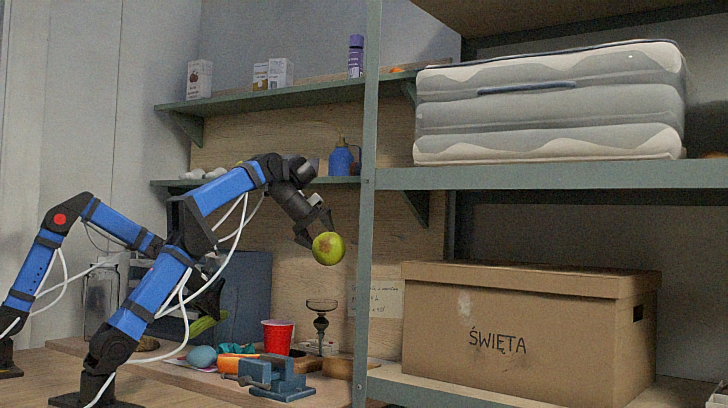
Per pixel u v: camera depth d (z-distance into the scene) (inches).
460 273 48.74
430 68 50.68
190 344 75.96
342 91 71.10
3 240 71.67
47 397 48.14
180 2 93.16
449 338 49.29
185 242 48.78
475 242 67.37
